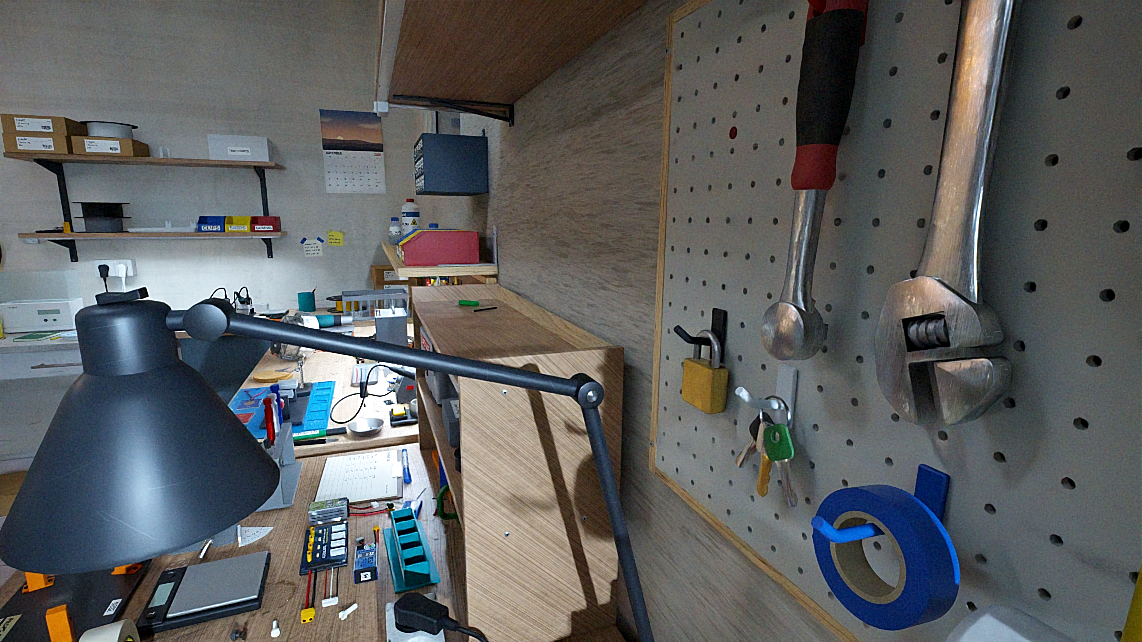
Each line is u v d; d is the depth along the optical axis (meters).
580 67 0.693
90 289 2.494
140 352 0.278
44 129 2.154
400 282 2.753
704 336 0.405
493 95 0.928
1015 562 0.224
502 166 1.113
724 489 0.416
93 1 2.308
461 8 0.541
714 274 0.411
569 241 0.770
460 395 0.520
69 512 0.251
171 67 2.450
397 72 0.783
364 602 0.675
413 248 1.161
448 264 1.186
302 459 1.070
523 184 0.974
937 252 0.230
